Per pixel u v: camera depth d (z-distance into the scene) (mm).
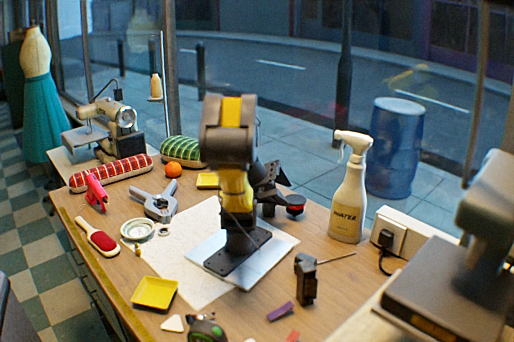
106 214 1029
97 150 1718
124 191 1155
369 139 790
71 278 1994
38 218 2573
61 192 1146
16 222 2503
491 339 344
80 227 964
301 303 717
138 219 971
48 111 2288
